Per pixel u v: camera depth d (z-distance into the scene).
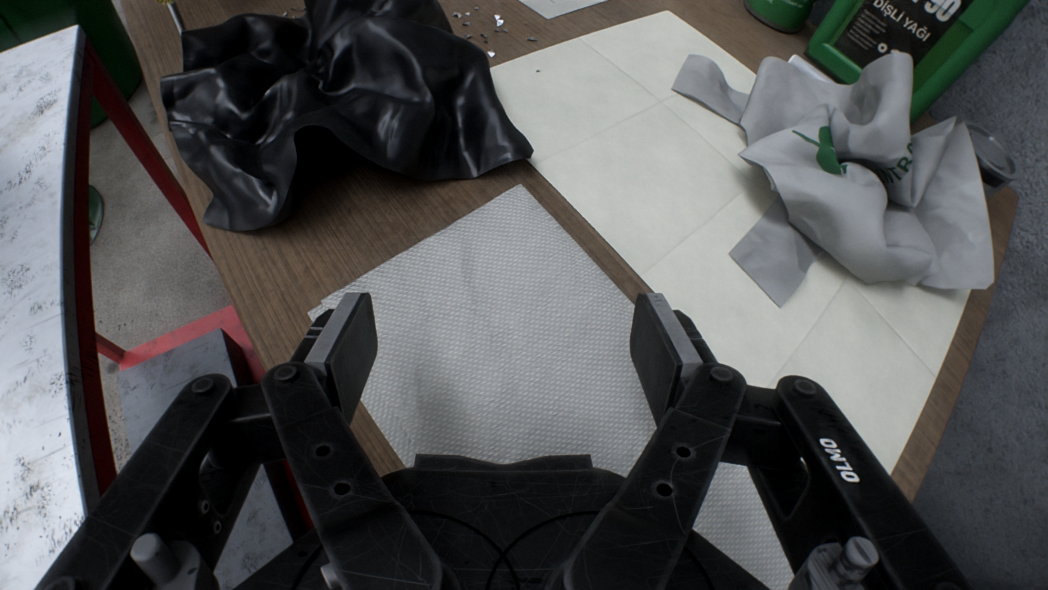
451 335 0.198
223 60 0.240
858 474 0.066
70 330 0.236
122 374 0.714
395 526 0.055
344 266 0.214
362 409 0.183
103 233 1.119
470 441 0.177
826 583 0.056
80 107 0.346
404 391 0.184
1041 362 0.369
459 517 0.065
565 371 0.196
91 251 1.086
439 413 0.181
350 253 0.218
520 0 0.348
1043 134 0.298
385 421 0.180
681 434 0.072
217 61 0.237
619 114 0.287
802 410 0.082
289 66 0.263
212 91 0.216
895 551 0.052
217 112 0.219
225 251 0.210
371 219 0.228
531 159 0.258
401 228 0.227
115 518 0.057
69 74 0.340
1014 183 0.334
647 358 0.122
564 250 0.224
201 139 0.201
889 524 0.056
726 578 0.054
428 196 0.239
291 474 0.770
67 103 0.321
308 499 0.060
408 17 0.242
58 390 0.211
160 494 0.063
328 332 0.112
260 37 0.256
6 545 0.167
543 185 0.251
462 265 0.216
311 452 0.069
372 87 0.232
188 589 0.055
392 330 0.196
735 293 0.229
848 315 0.231
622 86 0.303
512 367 0.194
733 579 0.053
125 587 0.051
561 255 0.222
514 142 0.239
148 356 0.833
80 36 0.378
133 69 1.376
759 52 0.363
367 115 0.205
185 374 0.735
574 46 0.321
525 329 0.204
